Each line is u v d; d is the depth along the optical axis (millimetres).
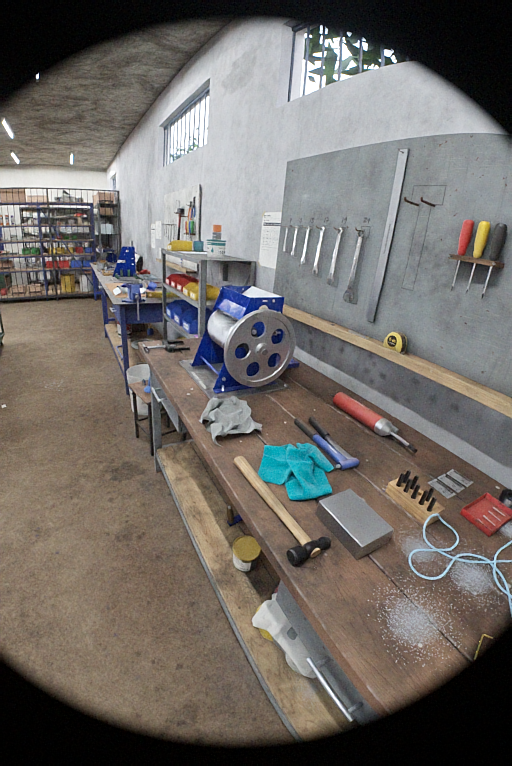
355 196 1182
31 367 3390
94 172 7690
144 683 1014
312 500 779
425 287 995
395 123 992
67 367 3459
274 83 1515
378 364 1248
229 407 1112
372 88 1030
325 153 1274
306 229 1434
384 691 401
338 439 1029
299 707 837
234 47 1775
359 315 1262
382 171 1054
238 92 1833
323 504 710
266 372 1241
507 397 803
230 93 1919
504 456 858
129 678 1023
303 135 1409
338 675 555
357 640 482
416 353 1061
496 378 835
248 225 1973
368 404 1269
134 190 4883
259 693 1016
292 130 1469
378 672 431
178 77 2685
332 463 916
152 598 1329
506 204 729
